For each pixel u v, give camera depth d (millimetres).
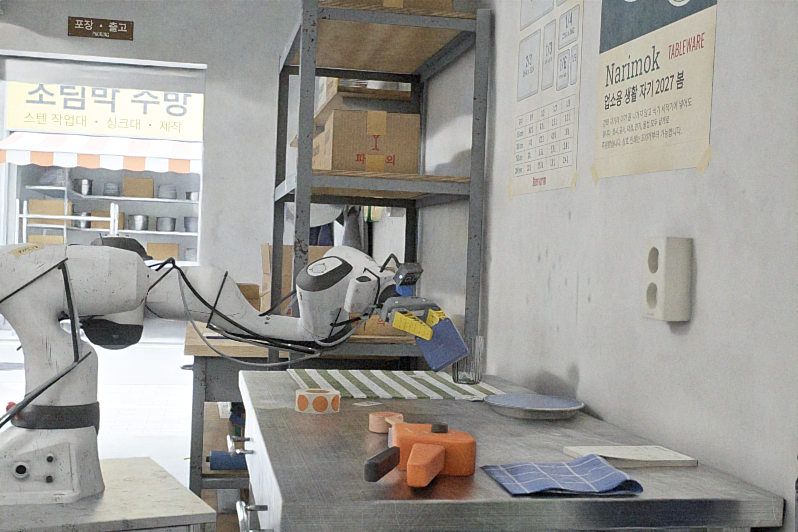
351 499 1092
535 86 2146
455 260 2772
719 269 1359
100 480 1587
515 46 2296
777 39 1240
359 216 4190
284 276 4213
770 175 1244
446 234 2884
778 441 1207
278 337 1992
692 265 1434
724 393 1334
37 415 1527
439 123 3020
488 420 1670
